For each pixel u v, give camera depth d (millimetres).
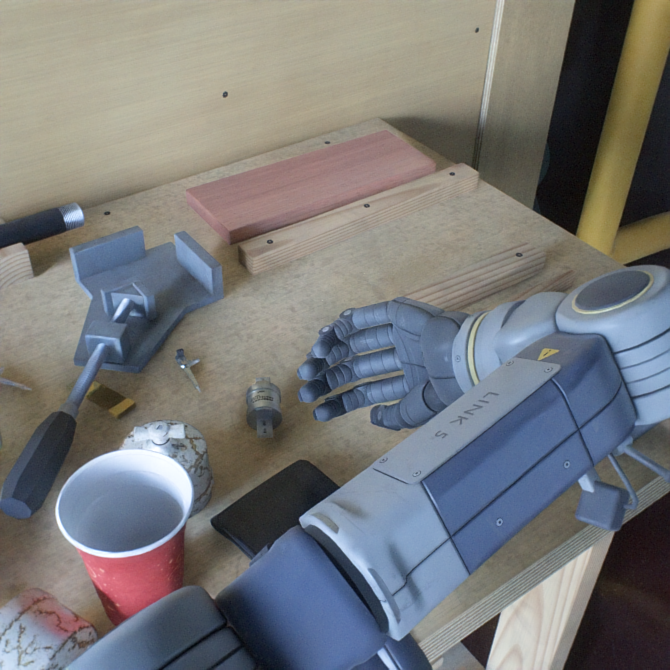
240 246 874
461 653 1242
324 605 386
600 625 1590
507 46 1219
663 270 454
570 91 3386
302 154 1031
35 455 630
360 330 638
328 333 617
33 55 838
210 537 626
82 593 587
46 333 795
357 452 693
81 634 506
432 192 970
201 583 596
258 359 775
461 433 409
